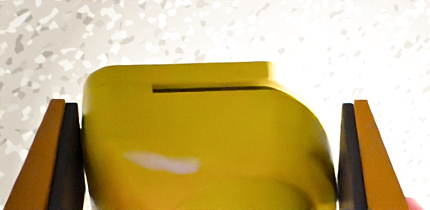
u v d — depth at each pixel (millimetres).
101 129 198
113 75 205
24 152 326
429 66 398
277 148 197
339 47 368
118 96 202
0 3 292
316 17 354
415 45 387
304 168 199
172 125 198
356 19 364
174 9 322
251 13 338
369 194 185
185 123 198
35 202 181
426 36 387
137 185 195
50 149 191
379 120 402
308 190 201
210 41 337
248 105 201
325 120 214
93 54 317
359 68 379
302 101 210
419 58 392
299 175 199
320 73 370
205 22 331
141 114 199
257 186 194
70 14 305
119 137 197
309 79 369
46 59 310
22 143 324
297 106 205
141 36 322
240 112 200
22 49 304
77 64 316
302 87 209
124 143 196
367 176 188
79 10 306
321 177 202
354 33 367
